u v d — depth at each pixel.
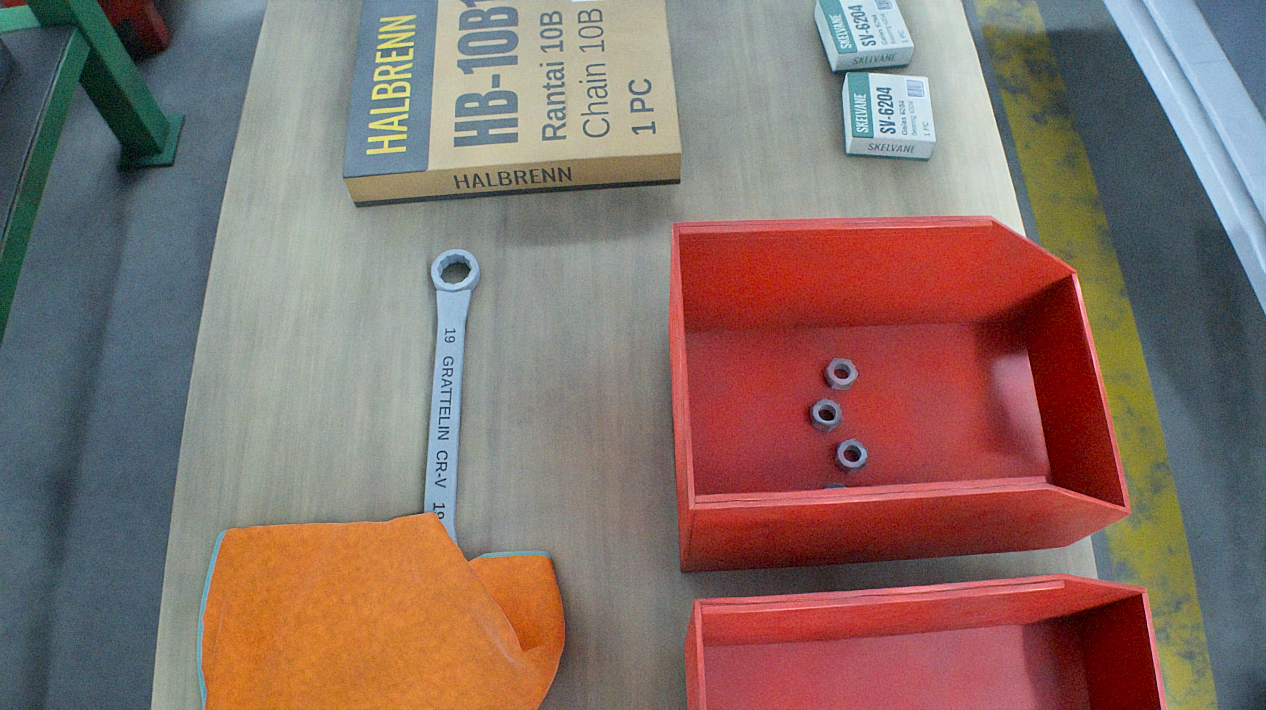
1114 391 0.839
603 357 0.615
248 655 0.529
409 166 0.636
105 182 0.944
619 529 0.567
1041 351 0.595
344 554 0.547
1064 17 1.038
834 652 0.531
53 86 0.746
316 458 0.586
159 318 0.874
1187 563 0.769
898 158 0.679
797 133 0.691
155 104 0.930
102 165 0.954
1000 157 0.683
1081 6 1.046
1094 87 0.993
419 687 0.517
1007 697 0.518
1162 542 0.777
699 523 0.465
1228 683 0.723
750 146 0.686
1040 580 0.427
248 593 0.543
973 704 0.517
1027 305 0.602
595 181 0.661
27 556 0.772
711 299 0.580
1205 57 0.729
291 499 0.574
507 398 0.603
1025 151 0.954
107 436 0.822
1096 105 0.982
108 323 0.872
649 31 0.686
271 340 0.621
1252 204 0.688
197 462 0.584
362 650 0.521
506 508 0.573
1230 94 0.713
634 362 0.614
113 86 0.853
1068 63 1.007
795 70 0.717
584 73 0.669
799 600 0.426
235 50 1.019
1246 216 0.683
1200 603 0.753
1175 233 0.913
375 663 0.518
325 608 0.534
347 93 0.710
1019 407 0.595
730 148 0.685
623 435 0.593
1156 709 0.459
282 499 0.574
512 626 0.538
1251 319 0.871
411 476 0.581
